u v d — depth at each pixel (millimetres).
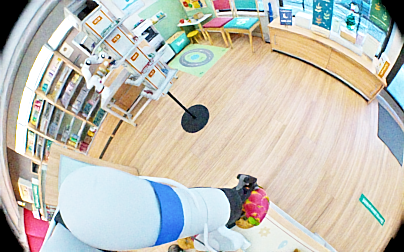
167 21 2083
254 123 1269
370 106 603
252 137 1225
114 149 2189
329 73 1005
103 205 52
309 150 930
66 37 816
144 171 1629
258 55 1593
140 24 1595
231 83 1585
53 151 586
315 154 888
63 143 1499
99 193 54
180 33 2237
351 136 719
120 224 54
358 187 503
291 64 1318
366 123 620
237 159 1206
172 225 90
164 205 93
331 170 752
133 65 701
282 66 1365
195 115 1598
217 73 1759
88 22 313
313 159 883
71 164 732
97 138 2038
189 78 1968
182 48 2480
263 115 1258
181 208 111
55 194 376
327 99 973
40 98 871
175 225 93
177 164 1456
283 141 1077
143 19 1726
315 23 703
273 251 260
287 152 1025
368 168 484
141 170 1660
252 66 1557
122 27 1545
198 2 1650
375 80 375
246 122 1310
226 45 1888
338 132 819
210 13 1882
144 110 2161
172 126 1711
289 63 1336
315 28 760
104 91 1437
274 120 1188
